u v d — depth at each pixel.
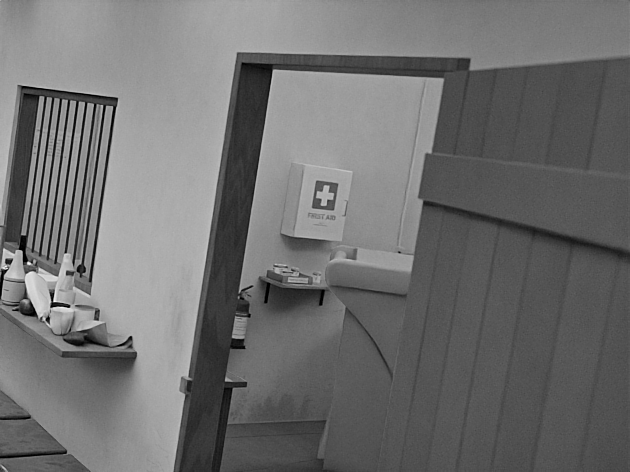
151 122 3.607
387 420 2.363
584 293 1.602
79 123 5.445
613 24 1.963
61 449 3.797
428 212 2.285
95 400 3.810
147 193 3.589
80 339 3.470
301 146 6.308
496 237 1.932
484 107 2.064
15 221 4.891
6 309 3.906
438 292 2.169
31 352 4.396
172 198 3.428
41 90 4.609
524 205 1.795
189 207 3.324
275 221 6.289
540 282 1.743
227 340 3.262
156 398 3.407
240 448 5.883
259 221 6.220
